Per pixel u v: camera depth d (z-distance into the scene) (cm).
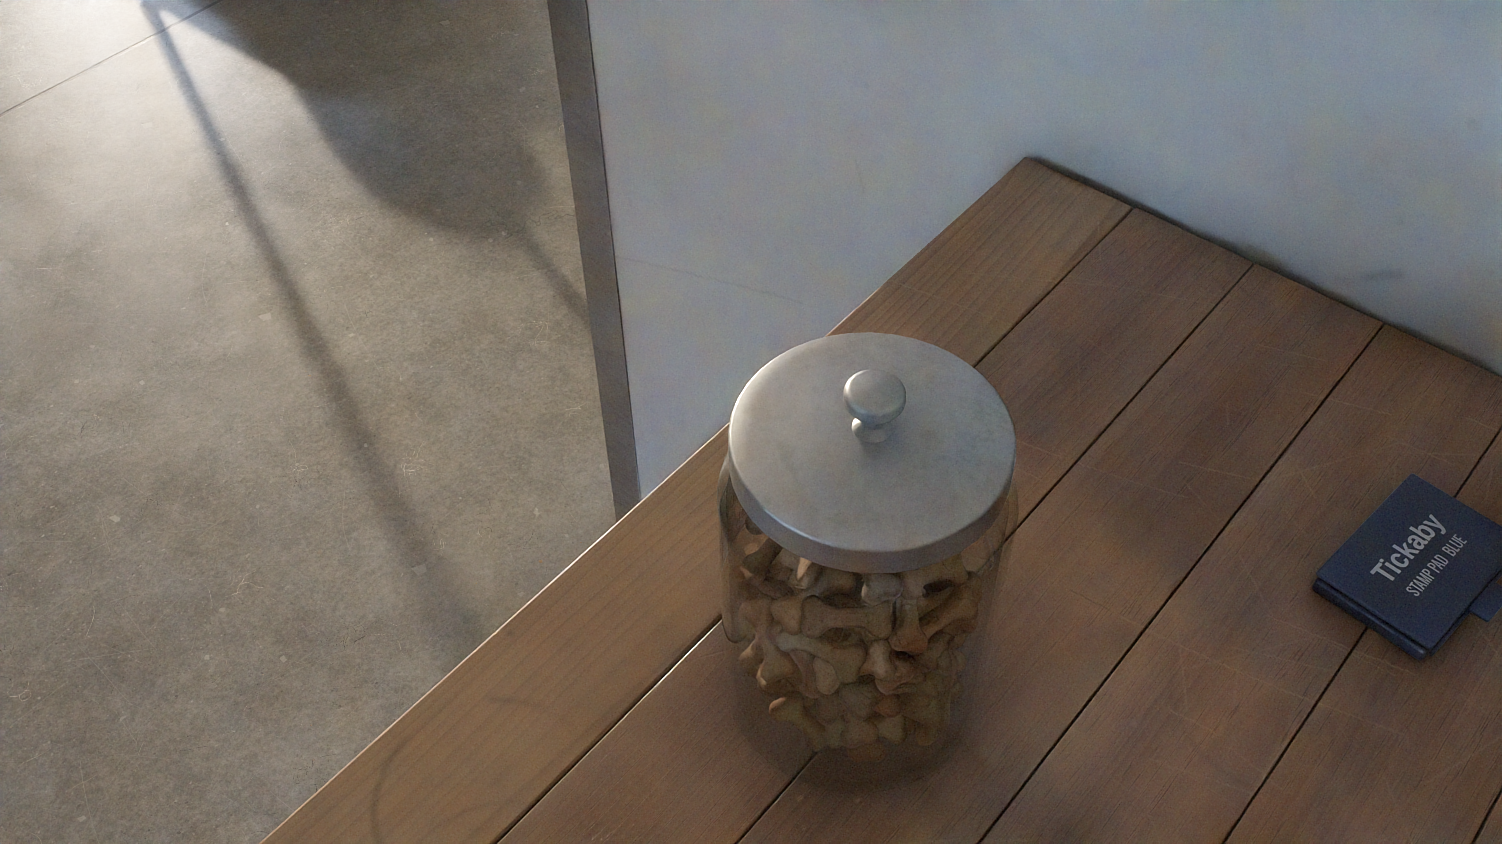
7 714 175.3
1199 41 84.5
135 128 249.3
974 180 103.1
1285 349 85.3
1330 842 65.4
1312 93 81.8
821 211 116.4
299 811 66.9
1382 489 78.5
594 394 208.0
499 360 212.6
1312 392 83.1
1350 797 66.8
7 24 269.7
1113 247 91.3
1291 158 85.2
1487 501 77.9
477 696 70.7
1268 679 70.9
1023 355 85.3
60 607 185.2
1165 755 68.3
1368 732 69.0
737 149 118.8
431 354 213.6
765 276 126.8
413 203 235.8
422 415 205.8
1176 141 89.8
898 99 103.3
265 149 245.3
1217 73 85.0
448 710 70.3
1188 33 84.7
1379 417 81.8
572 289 222.3
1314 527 76.8
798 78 108.9
